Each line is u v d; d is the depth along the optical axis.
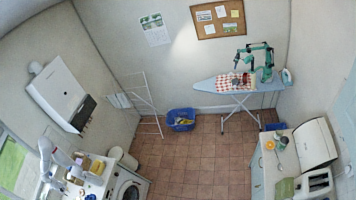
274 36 1.283
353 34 0.305
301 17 0.859
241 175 1.566
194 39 1.540
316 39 0.735
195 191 1.602
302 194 0.475
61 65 1.029
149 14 1.387
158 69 1.941
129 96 2.469
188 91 2.151
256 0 1.064
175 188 1.699
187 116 2.435
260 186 0.936
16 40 0.682
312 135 0.683
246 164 1.645
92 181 0.970
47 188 0.877
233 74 1.658
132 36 1.618
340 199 0.319
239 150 1.818
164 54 1.752
